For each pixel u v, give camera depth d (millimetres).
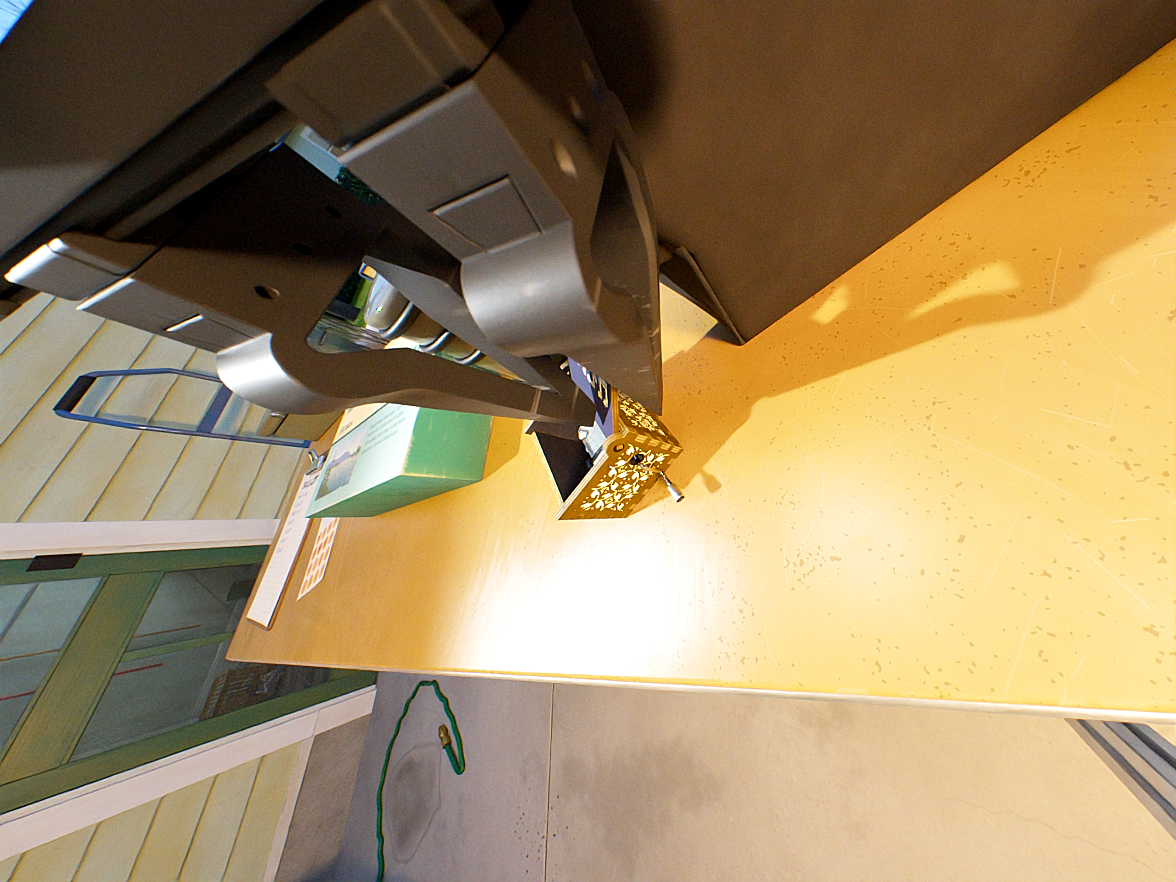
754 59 62
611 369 68
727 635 112
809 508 110
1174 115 88
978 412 92
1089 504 76
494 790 1084
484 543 214
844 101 73
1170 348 76
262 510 1588
